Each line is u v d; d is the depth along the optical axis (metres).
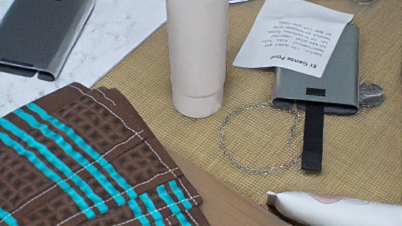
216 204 0.540
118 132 0.557
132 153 0.549
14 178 0.528
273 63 0.637
